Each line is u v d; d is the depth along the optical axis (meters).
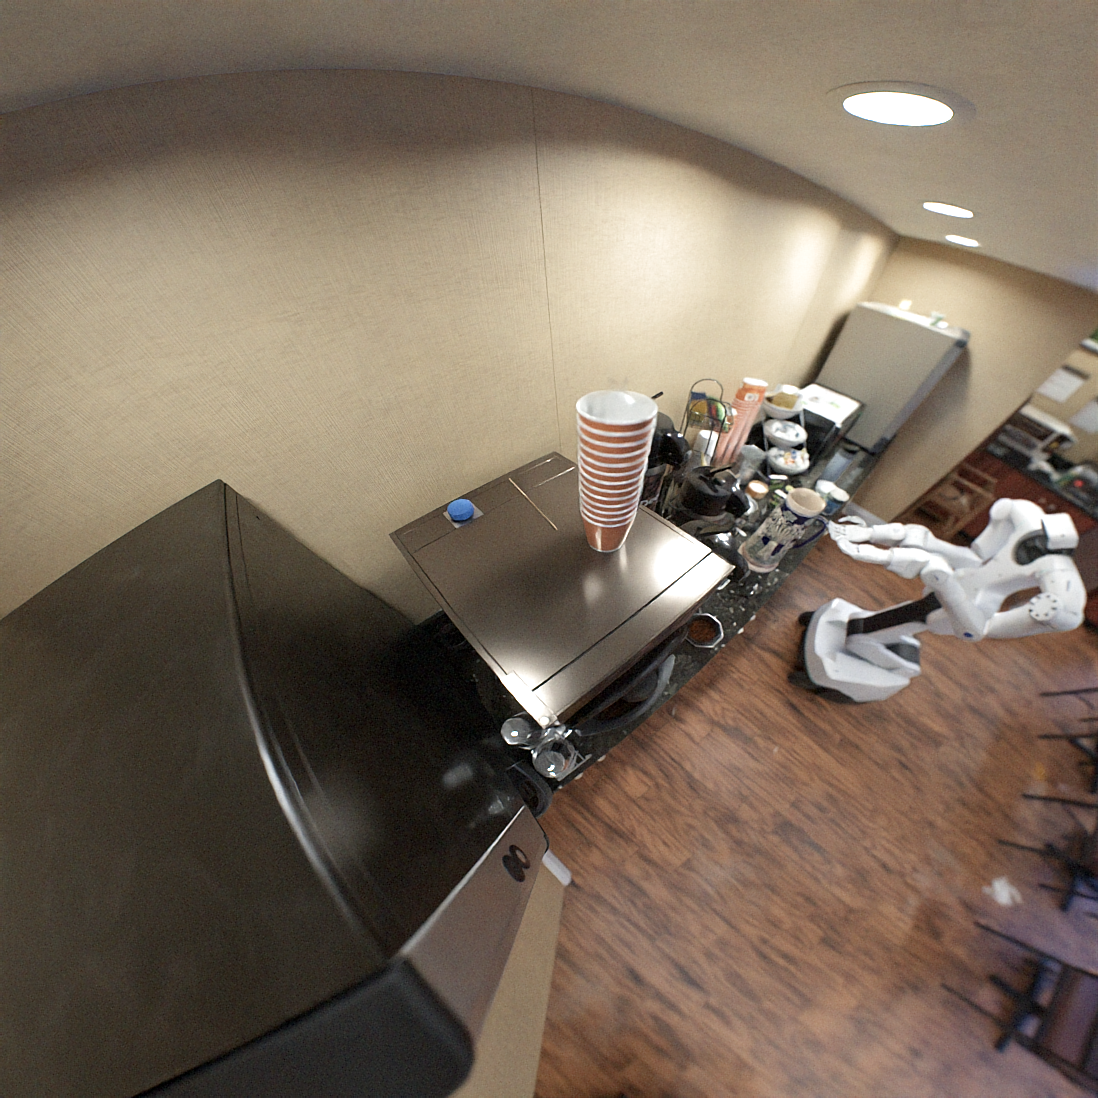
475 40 0.120
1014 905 0.742
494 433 0.633
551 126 0.255
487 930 0.149
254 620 0.227
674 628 0.570
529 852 0.299
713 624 1.008
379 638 0.498
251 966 0.074
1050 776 1.091
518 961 0.500
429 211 0.280
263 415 0.341
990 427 1.324
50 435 0.182
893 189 0.434
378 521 0.597
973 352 1.177
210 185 0.148
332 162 0.189
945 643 1.718
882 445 1.543
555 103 0.232
